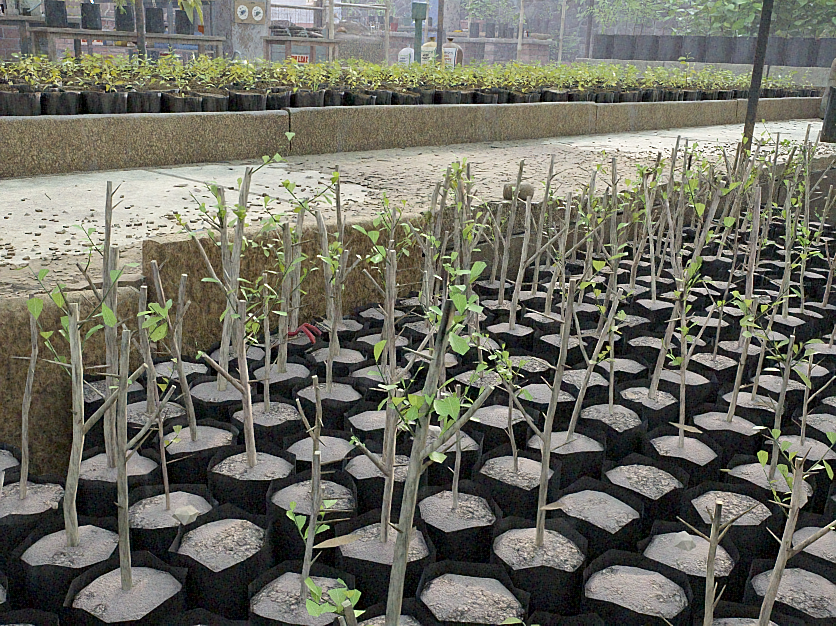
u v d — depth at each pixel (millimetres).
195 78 3619
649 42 9401
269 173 2340
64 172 2188
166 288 1090
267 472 805
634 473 848
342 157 2737
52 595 652
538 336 1241
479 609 625
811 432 947
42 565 649
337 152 2879
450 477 858
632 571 671
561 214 1812
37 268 1253
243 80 3440
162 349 1107
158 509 748
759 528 742
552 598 671
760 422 970
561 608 672
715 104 5029
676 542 611
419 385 1051
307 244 1254
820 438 941
